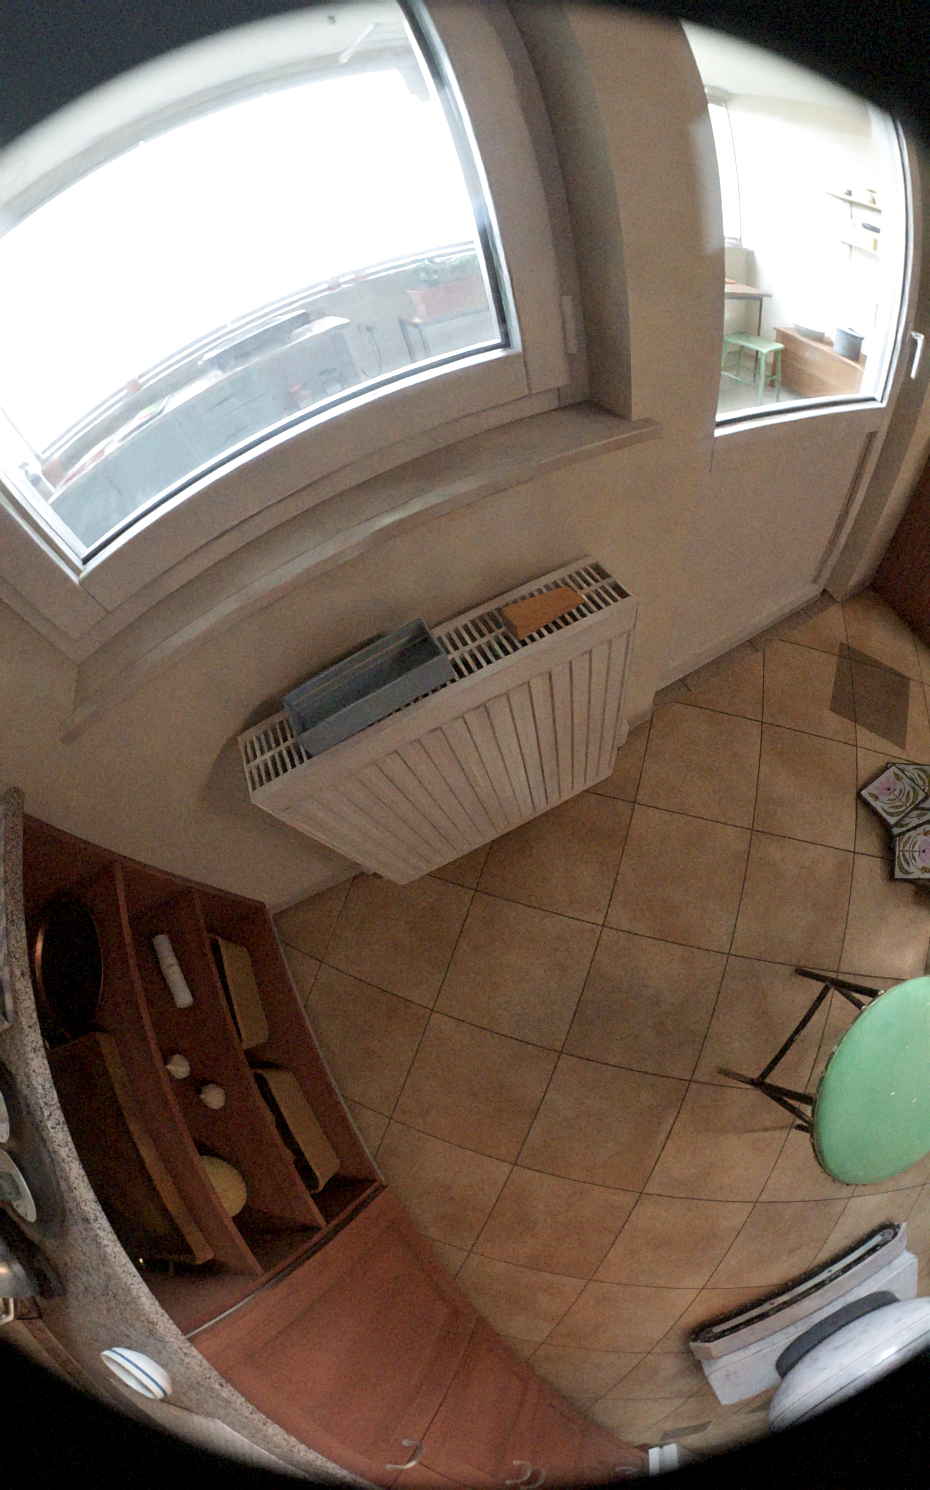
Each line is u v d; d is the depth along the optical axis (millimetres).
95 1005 575
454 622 621
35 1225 160
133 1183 406
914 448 741
